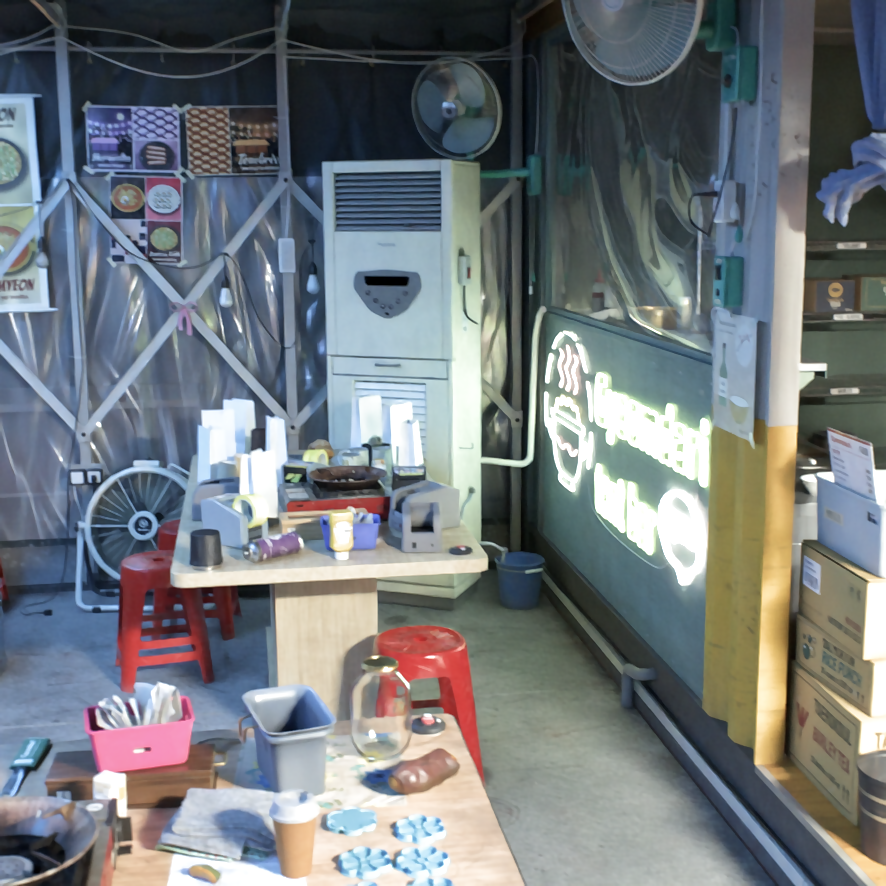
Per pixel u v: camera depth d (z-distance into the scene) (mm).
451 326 5462
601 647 5031
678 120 6094
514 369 6203
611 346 4807
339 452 5479
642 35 3356
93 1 5525
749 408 3453
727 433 3669
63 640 5359
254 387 6015
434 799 2225
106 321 7297
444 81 5586
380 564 3747
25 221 5777
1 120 5691
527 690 4760
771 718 3489
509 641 5302
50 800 1923
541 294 5833
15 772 2329
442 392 5529
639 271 6195
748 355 3447
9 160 5725
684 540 4074
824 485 3351
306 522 4018
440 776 2252
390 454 4953
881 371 6486
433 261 5441
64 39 5611
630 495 4620
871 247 6360
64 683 4869
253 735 2503
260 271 7384
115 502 5769
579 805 3840
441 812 2177
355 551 3886
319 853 2042
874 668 3096
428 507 3973
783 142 3208
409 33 5943
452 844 2067
